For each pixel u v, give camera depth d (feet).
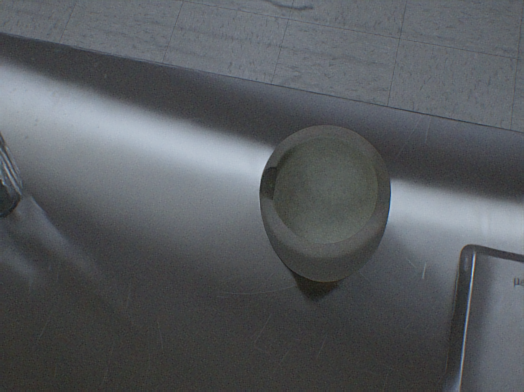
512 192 2.710
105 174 2.878
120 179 2.863
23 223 2.813
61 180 2.882
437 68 6.744
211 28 7.146
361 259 2.458
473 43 6.832
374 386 2.448
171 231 2.750
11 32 7.320
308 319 2.564
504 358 2.410
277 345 2.533
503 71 6.675
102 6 7.373
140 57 7.063
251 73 6.882
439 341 2.495
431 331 2.512
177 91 3.020
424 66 6.765
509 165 2.759
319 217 2.673
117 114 2.995
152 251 2.721
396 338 2.511
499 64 6.711
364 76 6.769
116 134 2.953
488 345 2.432
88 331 2.608
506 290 2.507
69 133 2.973
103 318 2.624
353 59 6.860
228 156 2.870
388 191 2.470
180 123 2.952
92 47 7.160
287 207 2.641
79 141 2.953
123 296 2.654
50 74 3.108
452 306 2.544
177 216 2.775
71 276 2.703
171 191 2.823
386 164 2.801
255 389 2.474
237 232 2.727
